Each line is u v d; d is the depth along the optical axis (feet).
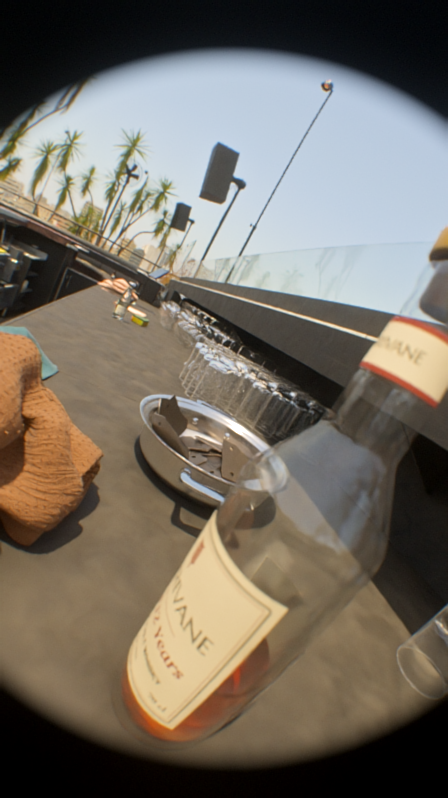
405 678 0.972
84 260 23.776
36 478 0.739
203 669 0.422
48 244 11.782
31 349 0.799
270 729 0.640
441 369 0.363
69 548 0.852
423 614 1.431
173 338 5.597
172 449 1.236
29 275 11.068
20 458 0.765
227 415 2.109
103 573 0.838
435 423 1.303
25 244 11.498
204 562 0.448
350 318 2.825
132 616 0.765
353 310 2.827
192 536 1.174
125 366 2.662
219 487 1.280
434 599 1.627
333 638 1.026
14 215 9.151
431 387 0.368
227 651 0.406
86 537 0.919
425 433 1.329
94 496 1.097
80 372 2.043
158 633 0.486
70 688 0.537
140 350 3.472
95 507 1.052
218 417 1.991
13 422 0.667
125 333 3.890
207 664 0.419
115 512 1.081
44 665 0.552
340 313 2.980
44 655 0.571
